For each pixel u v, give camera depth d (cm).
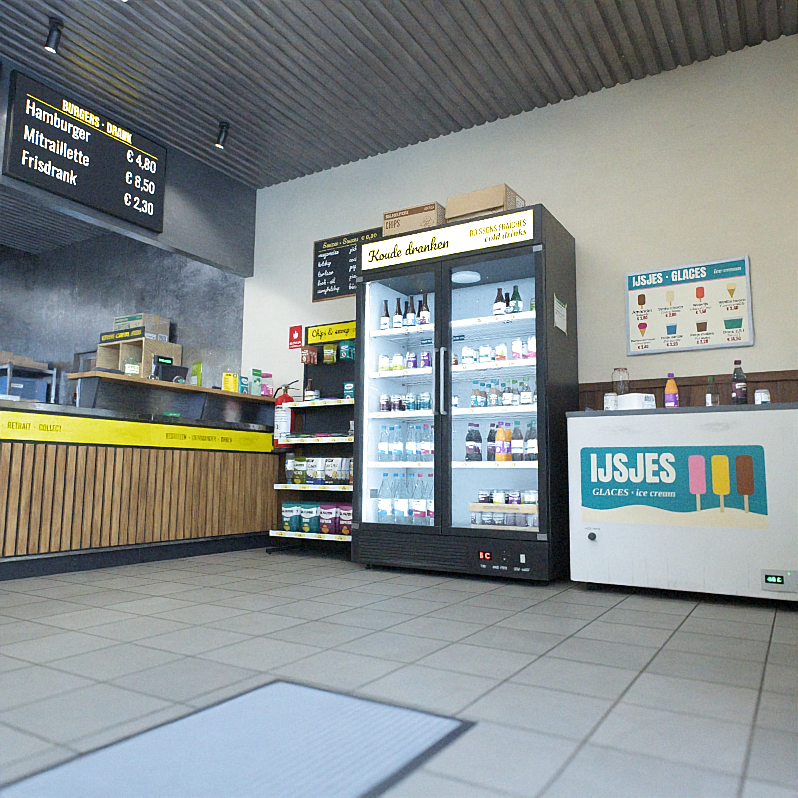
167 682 176.0
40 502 349.1
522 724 148.6
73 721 147.9
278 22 349.3
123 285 638.3
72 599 289.0
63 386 672.3
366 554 383.7
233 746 134.1
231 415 486.9
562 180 414.8
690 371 363.8
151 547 413.0
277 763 126.5
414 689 172.1
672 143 382.0
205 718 148.9
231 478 466.9
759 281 350.8
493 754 132.5
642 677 184.2
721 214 364.1
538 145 426.0
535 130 428.2
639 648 215.4
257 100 422.4
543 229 350.5
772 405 285.7
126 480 394.3
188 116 442.1
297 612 266.3
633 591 322.4
